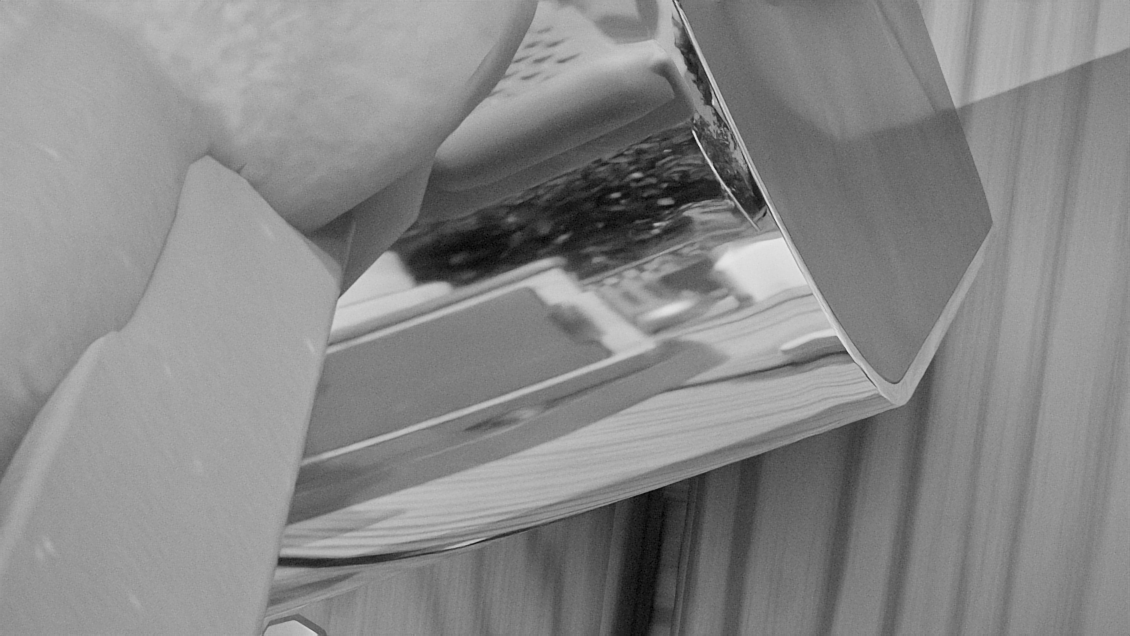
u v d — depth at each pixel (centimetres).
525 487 13.8
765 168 12.4
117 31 5.7
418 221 12.1
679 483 34.2
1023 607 29.0
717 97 11.7
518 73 11.7
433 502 13.7
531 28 11.6
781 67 14.4
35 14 5.6
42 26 5.5
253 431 5.2
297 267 6.0
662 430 13.5
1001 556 29.0
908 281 17.1
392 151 6.0
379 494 13.4
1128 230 28.5
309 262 6.1
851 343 13.3
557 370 12.8
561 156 11.9
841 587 29.4
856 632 29.4
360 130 6.0
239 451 5.1
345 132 6.0
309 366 5.7
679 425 13.5
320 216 6.1
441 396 12.8
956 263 21.4
